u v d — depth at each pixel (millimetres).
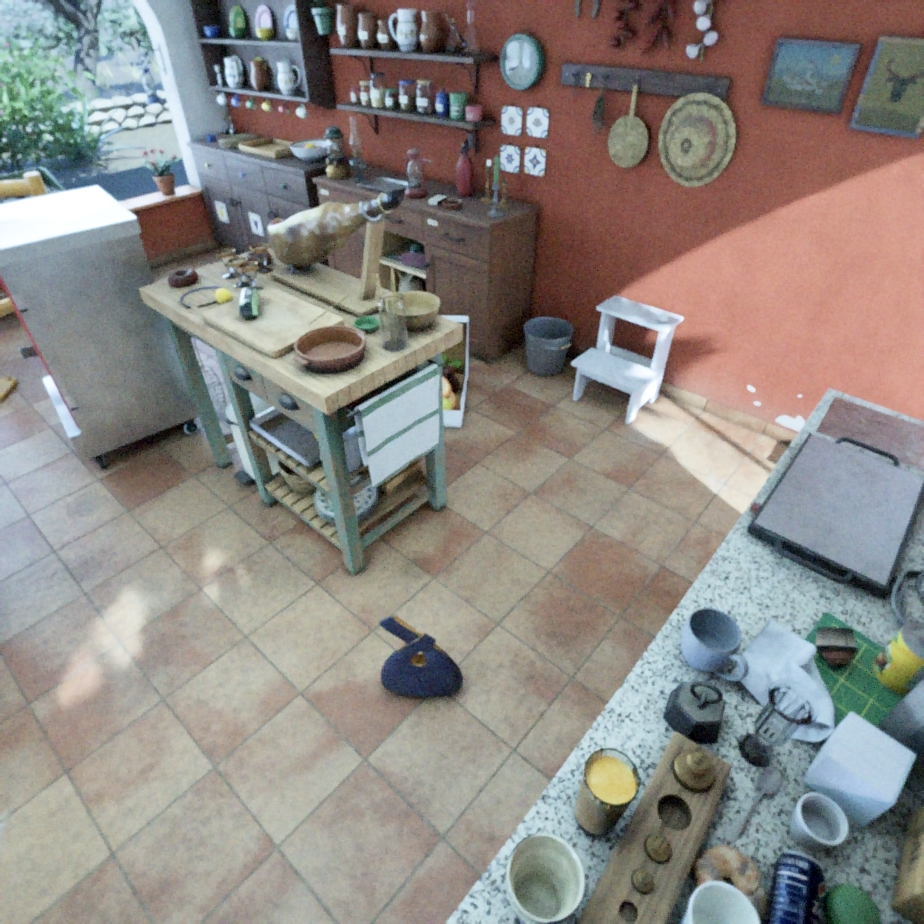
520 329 3628
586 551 2373
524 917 616
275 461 2636
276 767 1719
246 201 4408
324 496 2355
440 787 1676
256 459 2403
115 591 2222
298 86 3982
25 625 2100
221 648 2032
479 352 3490
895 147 2054
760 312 2684
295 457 2127
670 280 2905
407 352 1837
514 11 2742
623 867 712
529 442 2931
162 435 2994
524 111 2974
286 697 1892
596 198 2952
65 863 1513
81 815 1607
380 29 3126
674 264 2850
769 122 2283
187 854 1537
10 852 1529
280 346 1817
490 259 3097
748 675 929
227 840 1565
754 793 814
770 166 2359
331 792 1666
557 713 1847
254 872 1508
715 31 2247
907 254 2190
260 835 1576
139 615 2138
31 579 2266
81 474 2758
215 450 2709
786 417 2847
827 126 2160
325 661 1994
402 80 3261
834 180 2233
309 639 2061
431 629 2092
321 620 2123
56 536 2446
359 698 1890
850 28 1970
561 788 825
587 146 2845
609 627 2094
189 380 2466
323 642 2052
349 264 3923
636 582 2249
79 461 2834
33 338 2288
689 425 3038
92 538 2437
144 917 1424
